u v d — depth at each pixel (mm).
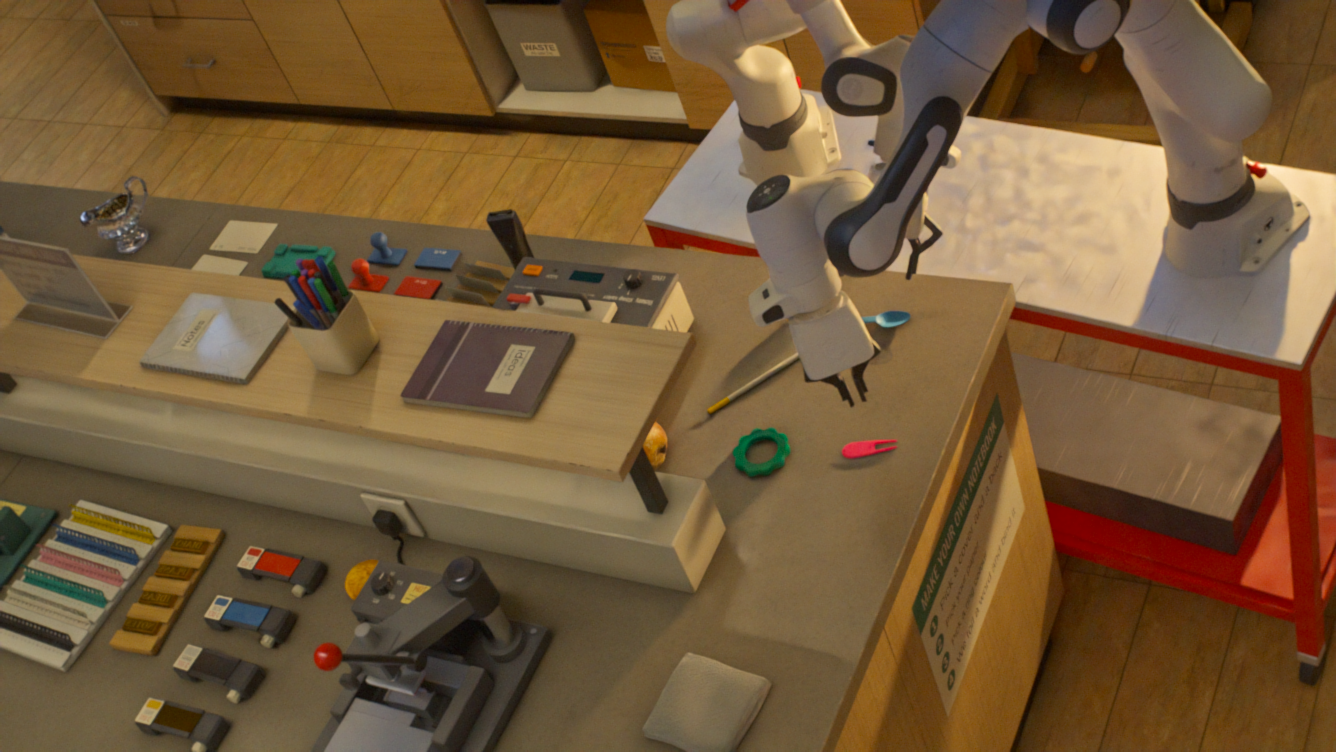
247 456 2807
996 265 2834
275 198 5080
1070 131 4147
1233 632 3230
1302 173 2772
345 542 2776
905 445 2573
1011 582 2979
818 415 2663
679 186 3206
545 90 4847
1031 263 2814
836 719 2302
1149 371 3701
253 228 3425
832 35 2705
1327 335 3626
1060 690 3254
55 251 2641
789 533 2526
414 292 3132
